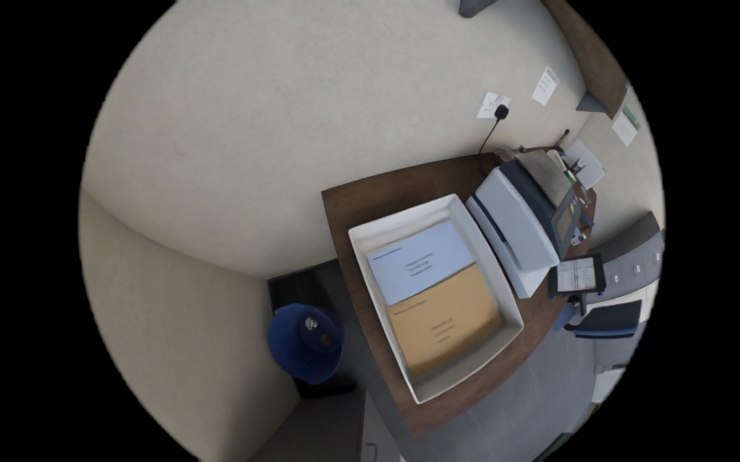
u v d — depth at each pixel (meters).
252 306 0.623
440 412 0.148
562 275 0.219
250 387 0.302
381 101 0.240
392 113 0.271
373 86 0.209
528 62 0.150
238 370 0.313
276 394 0.391
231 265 0.535
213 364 0.230
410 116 0.288
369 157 0.362
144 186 0.101
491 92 0.247
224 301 0.450
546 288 0.247
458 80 0.220
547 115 0.355
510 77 0.205
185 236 0.272
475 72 0.202
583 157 0.411
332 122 0.248
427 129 0.334
